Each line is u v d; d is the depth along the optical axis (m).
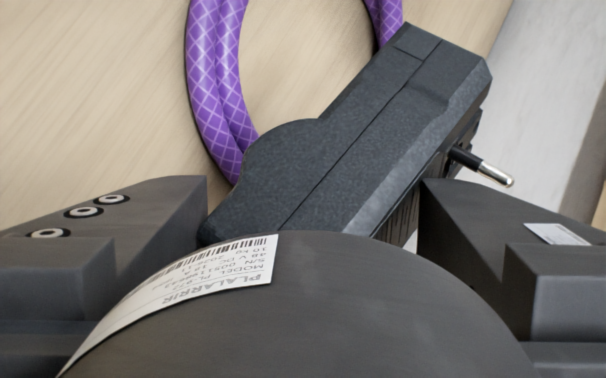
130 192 0.138
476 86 0.157
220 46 0.294
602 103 0.442
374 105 0.154
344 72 0.387
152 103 0.282
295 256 0.052
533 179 0.436
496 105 0.500
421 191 0.154
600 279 0.072
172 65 0.288
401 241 0.175
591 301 0.073
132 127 0.276
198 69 0.284
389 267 0.053
